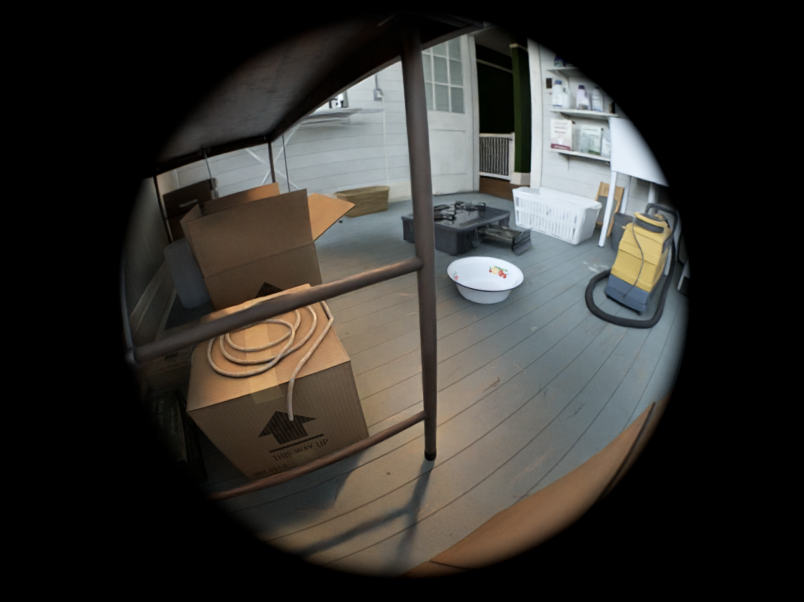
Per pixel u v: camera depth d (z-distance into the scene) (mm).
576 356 724
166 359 676
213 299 610
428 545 342
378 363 770
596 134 1553
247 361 410
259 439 402
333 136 2139
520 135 3494
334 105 2003
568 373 671
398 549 337
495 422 572
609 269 1120
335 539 350
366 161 2406
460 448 523
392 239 1671
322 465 347
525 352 767
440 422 588
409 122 241
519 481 434
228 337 468
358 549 335
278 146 1933
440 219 1436
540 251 1443
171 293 1171
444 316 954
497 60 3887
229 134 865
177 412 459
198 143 814
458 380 698
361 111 1948
